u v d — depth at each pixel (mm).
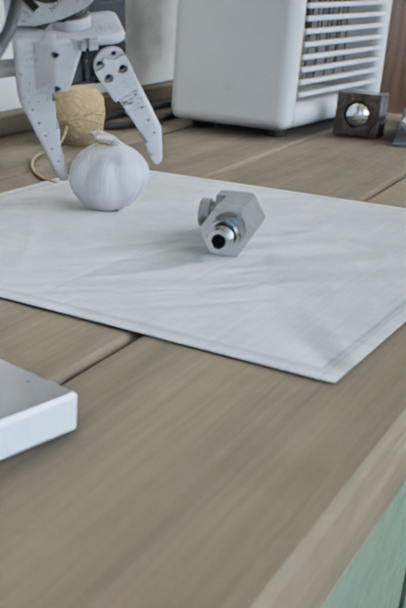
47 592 238
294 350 387
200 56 889
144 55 1079
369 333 406
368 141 872
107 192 581
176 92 918
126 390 352
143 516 271
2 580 242
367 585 504
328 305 439
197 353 387
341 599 455
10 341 398
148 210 607
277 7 826
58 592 238
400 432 329
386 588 559
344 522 287
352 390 354
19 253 513
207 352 388
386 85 2353
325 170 744
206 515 272
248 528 266
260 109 866
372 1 925
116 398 345
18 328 412
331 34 998
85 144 833
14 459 302
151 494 283
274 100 854
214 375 366
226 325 413
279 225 575
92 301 441
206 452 308
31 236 546
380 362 380
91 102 813
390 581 565
